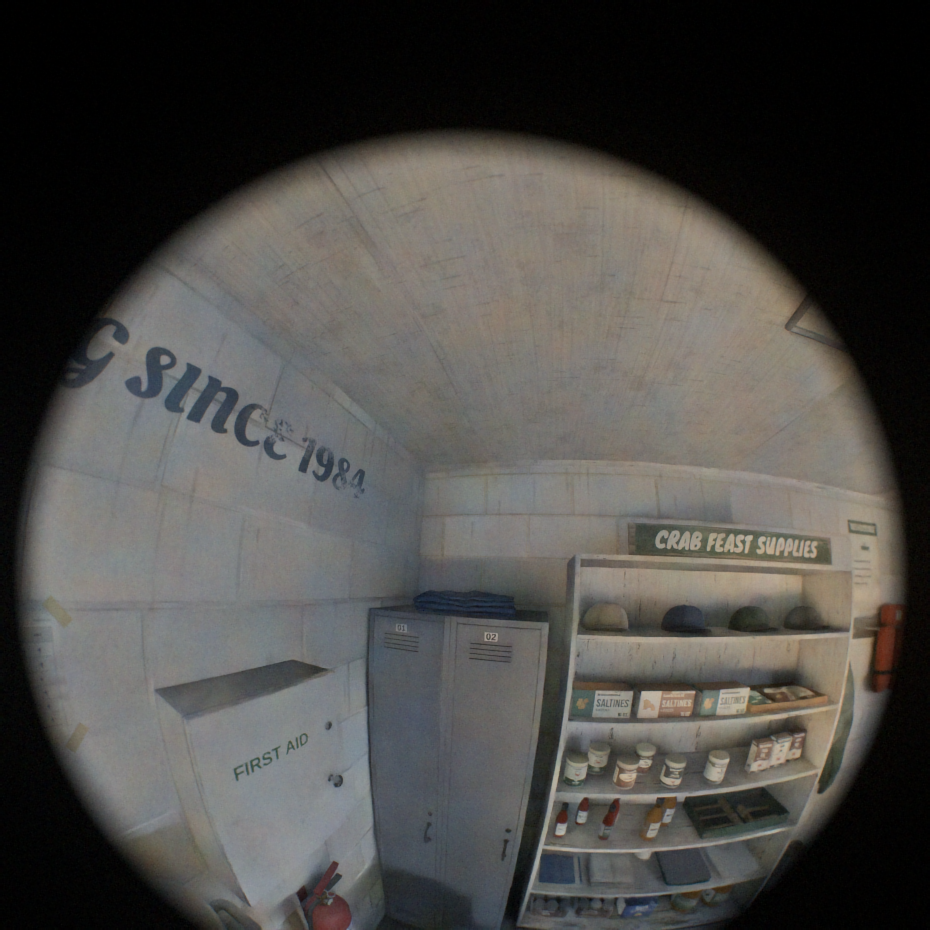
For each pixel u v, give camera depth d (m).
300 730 0.497
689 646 1.047
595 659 1.167
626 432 0.928
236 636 0.508
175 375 0.311
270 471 0.579
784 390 0.449
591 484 1.232
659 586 1.108
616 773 0.870
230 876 0.265
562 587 1.244
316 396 0.682
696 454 0.963
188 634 0.401
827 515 0.828
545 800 0.997
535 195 0.217
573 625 0.905
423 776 0.894
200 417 0.384
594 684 0.974
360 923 0.718
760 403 0.544
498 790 0.819
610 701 0.893
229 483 0.478
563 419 0.915
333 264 0.348
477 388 0.789
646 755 0.902
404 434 1.099
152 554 0.334
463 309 0.490
